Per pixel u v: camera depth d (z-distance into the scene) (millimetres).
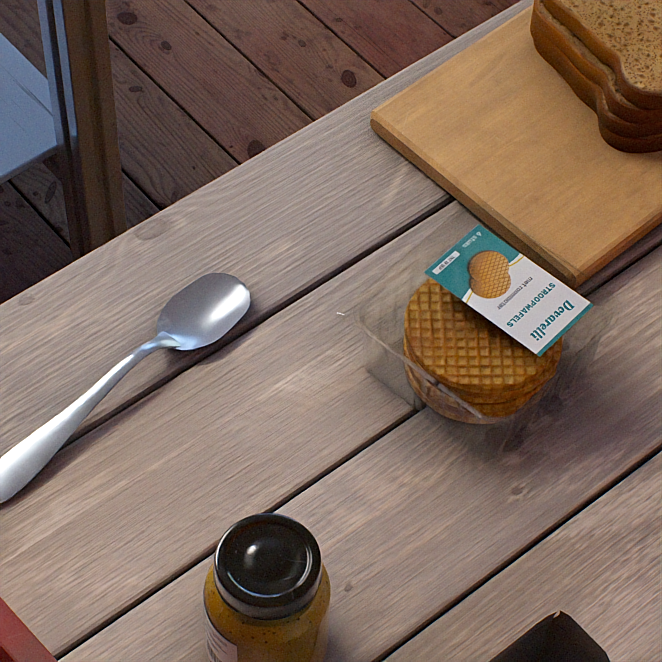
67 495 939
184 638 893
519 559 926
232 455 956
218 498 941
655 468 960
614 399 986
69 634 892
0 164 1892
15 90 1955
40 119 1932
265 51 2327
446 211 1060
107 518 931
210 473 949
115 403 973
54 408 970
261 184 1068
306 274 1029
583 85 1076
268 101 2276
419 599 910
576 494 949
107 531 927
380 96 1113
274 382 985
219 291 1013
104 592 906
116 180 1939
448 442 966
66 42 1736
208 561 919
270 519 832
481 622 903
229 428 966
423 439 966
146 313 1009
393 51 2336
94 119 1861
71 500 937
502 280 961
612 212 1041
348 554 924
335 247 1041
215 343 1000
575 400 985
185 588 909
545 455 963
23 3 2365
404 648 893
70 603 902
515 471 956
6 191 2175
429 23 2368
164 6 2369
